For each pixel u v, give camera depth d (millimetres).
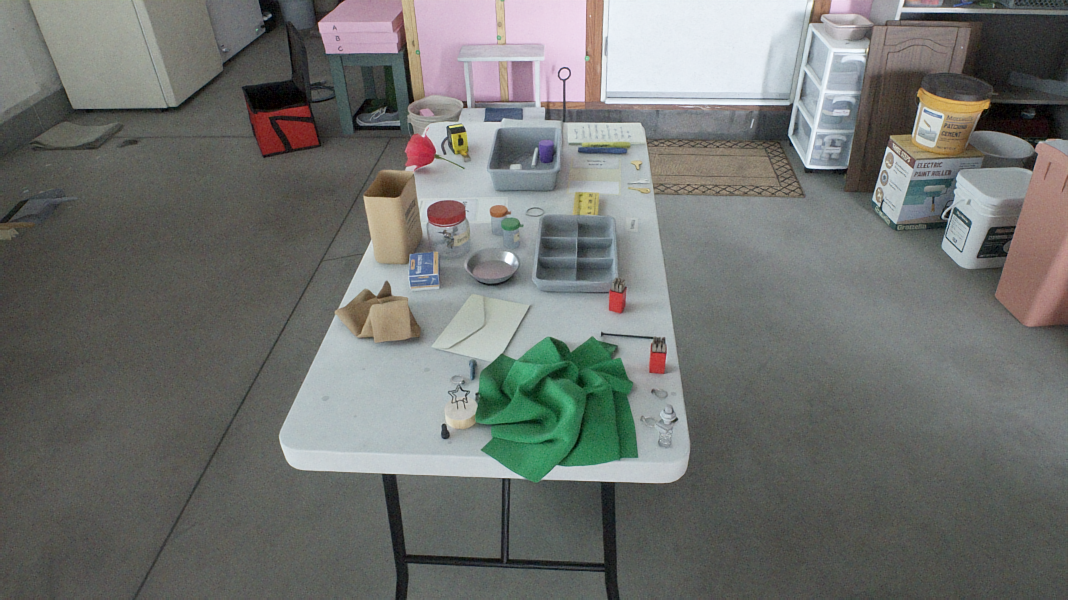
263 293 2604
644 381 1120
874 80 2944
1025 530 1725
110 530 1773
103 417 2098
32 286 2669
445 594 1623
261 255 2817
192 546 1733
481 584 1643
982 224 2530
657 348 1106
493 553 1709
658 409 1070
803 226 2927
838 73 3109
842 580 1631
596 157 1786
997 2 2995
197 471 1927
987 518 1757
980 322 2394
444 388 1115
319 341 2374
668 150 3524
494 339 1206
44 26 3806
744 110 3537
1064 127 3267
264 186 3305
